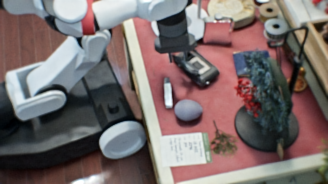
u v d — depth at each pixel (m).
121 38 2.658
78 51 1.961
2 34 2.704
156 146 1.384
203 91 1.495
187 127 1.419
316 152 1.357
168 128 1.419
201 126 1.419
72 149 2.122
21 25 2.741
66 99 2.120
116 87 2.213
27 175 2.178
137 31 1.657
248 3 1.641
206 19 1.539
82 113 2.161
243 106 1.444
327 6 1.313
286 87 1.203
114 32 2.687
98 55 1.947
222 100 1.472
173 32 1.362
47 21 1.272
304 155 1.352
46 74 2.044
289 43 1.601
